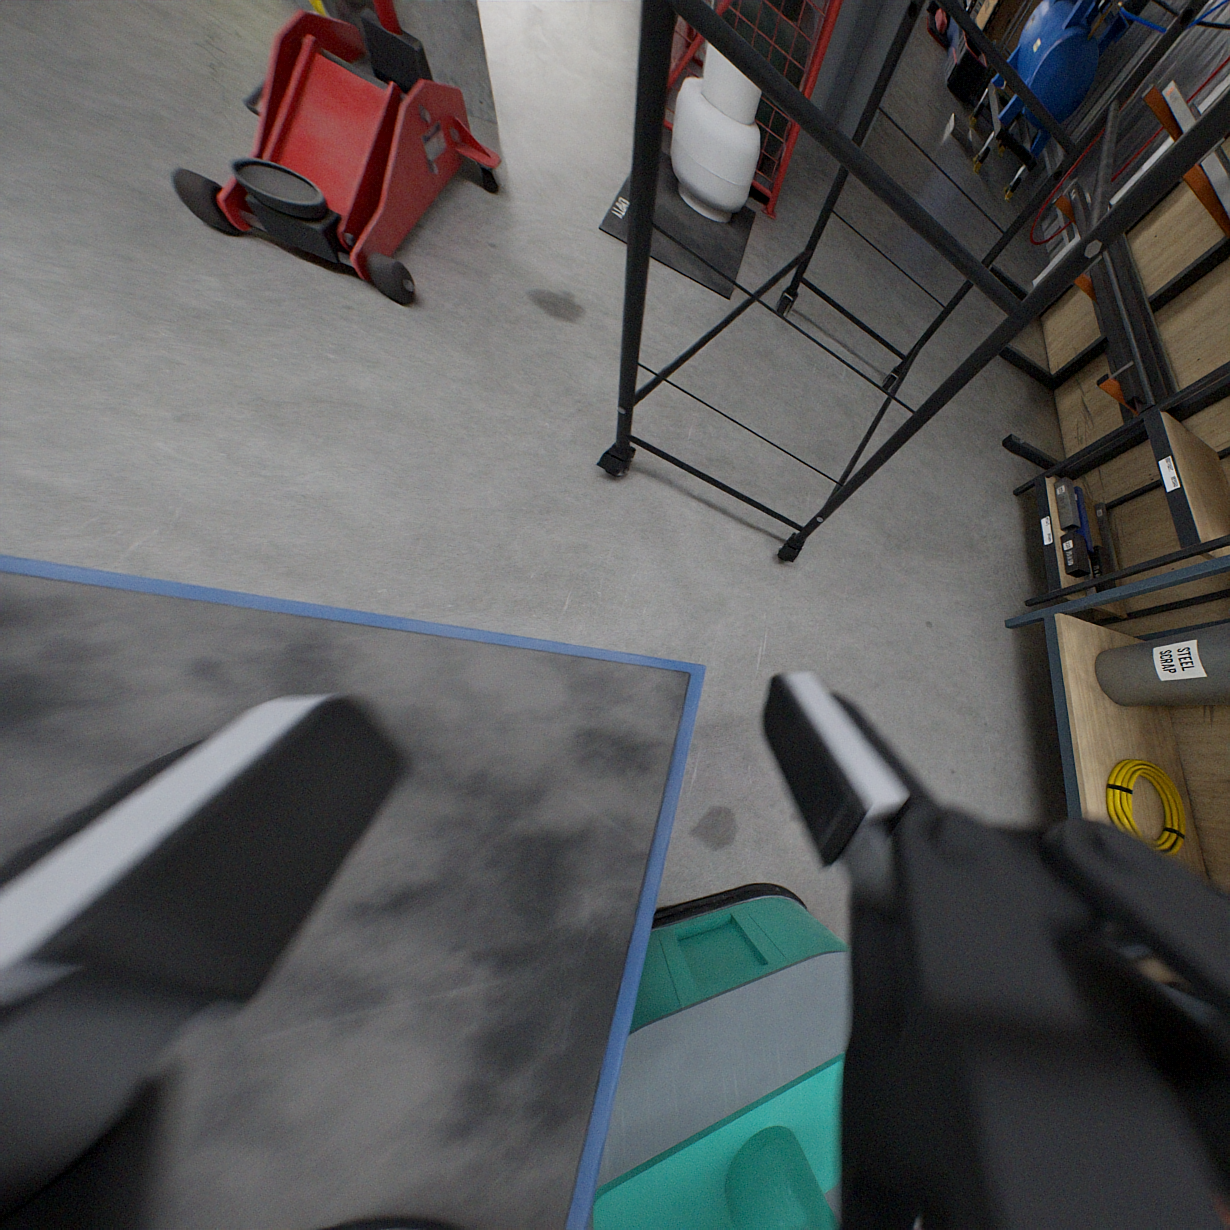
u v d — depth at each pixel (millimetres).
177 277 698
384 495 740
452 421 828
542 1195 190
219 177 770
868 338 1607
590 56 1352
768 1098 482
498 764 229
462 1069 190
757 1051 497
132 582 192
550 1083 202
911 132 2489
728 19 1177
